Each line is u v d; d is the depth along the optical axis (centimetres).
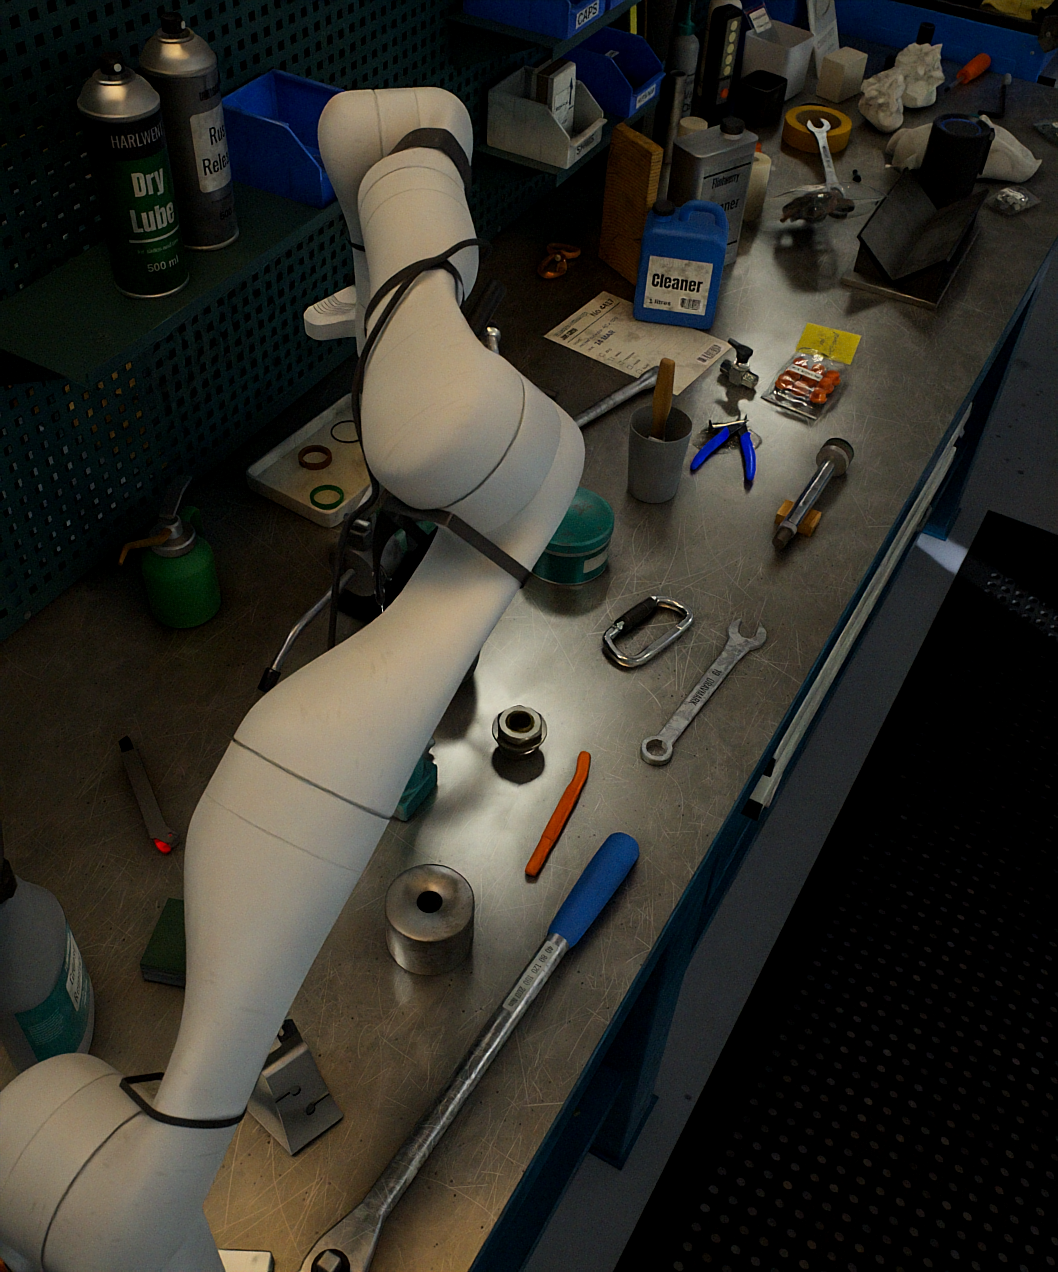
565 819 117.3
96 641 130.5
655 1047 168.9
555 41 152.7
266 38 129.3
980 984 208.5
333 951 107.6
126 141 103.3
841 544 146.5
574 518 138.0
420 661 66.1
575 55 181.2
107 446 132.1
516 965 107.6
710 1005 204.6
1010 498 297.1
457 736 124.3
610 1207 182.1
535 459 65.9
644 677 130.8
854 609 145.6
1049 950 213.5
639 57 187.0
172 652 129.9
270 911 62.3
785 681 131.4
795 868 223.4
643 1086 174.8
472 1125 98.0
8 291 112.6
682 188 176.0
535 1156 96.8
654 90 187.0
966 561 280.9
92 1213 59.6
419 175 79.3
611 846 113.0
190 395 140.9
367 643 67.0
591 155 177.6
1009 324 181.5
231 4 123.1
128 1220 59.9
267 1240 91.5
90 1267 59.7
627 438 158.2
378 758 64.0
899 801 233.4
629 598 138.7
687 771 122.7
